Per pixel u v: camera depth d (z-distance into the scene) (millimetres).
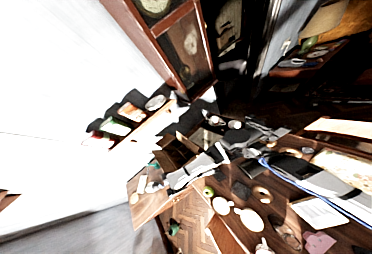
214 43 1866
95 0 253
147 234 978
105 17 277
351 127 409
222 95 1457
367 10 764
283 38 903
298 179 205
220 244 373
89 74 329
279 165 241
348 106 990
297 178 207
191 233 979
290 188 414
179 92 515
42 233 635
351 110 962
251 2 1928
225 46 1837
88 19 264
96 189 711
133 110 399
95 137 379
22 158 361
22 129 319
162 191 653
